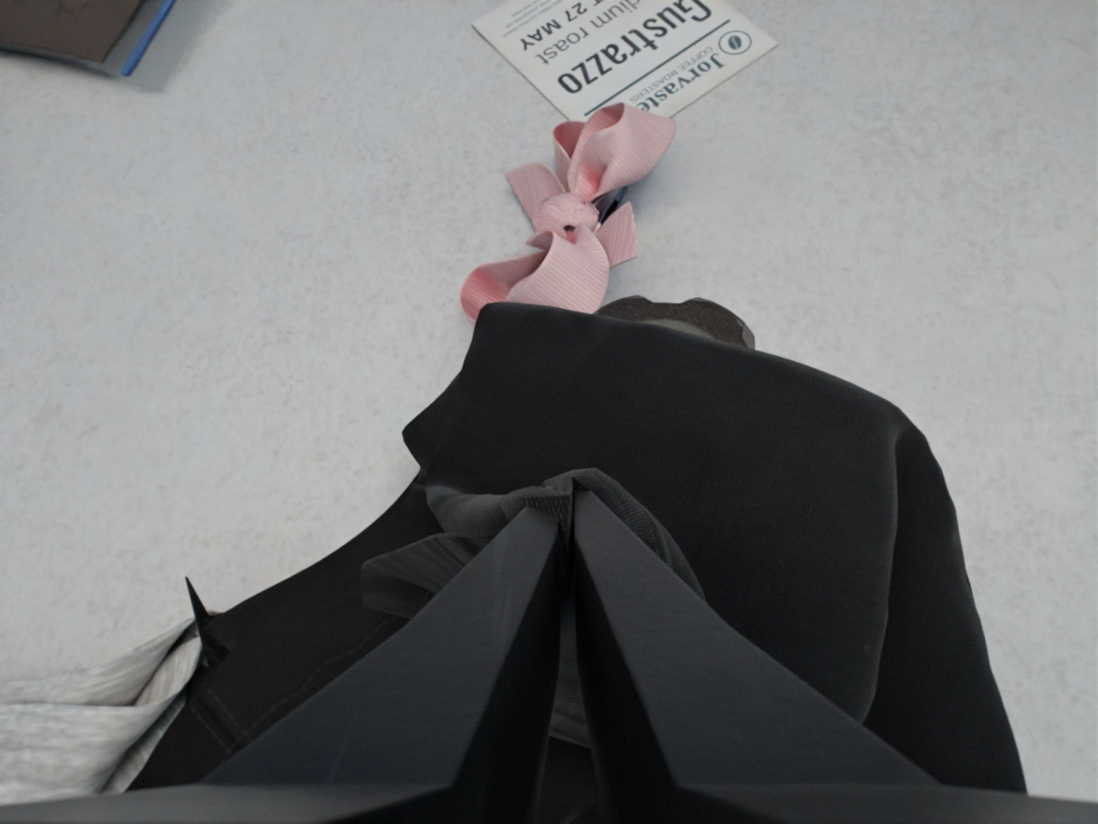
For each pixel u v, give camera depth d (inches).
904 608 7.65
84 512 10.37
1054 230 10.13
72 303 11.69
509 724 2.86
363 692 2.56
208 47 13.36
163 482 10.39
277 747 2.32
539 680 3.44
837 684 6.77
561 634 4.71
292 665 8.72
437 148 11.92
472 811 2.40
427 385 10.43
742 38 11.88
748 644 2.78
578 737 6.27
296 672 8.69
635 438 7.34
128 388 11.01
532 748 3.36
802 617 6.89
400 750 2.29
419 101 12.32
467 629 2.91
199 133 12.65
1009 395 9.40
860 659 6.76
